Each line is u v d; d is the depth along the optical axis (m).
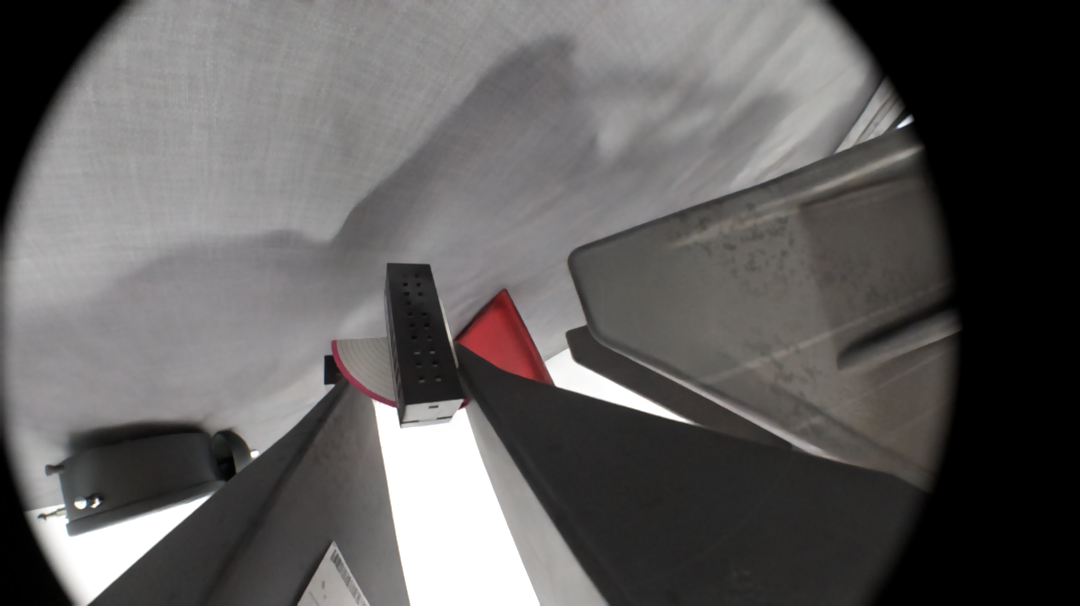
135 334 0.068
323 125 0.050
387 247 0.099
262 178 0.054
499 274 0.159
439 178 0.080
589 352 0.102
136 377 0.085
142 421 0.116
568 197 0.115
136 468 0.103
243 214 0.059
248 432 0.230
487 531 0.552
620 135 0.088
